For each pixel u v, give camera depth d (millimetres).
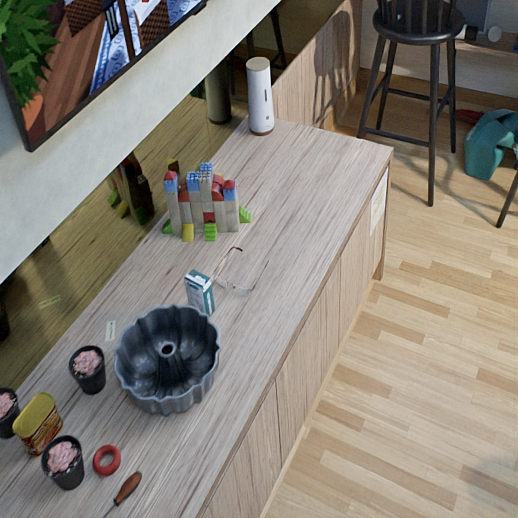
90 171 1475
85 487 1310
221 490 1358
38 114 1201
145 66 1569
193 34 1730
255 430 1471
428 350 2151
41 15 1149
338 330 1984
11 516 1279
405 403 2015
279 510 1807
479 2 2757
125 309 1652
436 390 2039
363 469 1871
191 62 1755
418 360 2126
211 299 1586
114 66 1367
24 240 1334
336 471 1874
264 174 2009
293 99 2598
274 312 1600
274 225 1833
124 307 1658
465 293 2315
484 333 2181
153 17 1450
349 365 2137
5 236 1283
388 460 1884
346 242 1826
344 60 3063
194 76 1787
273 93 2405
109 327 1612
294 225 1826
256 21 2047
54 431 1386
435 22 2327
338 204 1874
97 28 1291
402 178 2819
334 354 2014
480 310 2253
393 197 2732
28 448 1344
